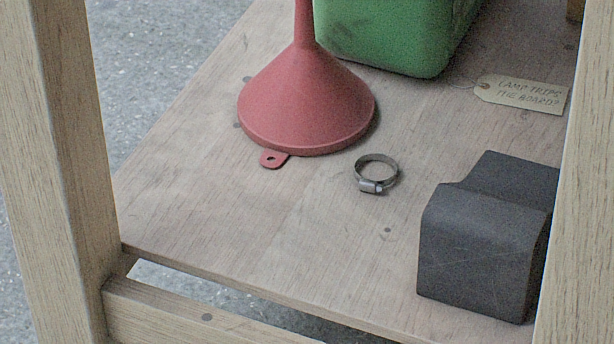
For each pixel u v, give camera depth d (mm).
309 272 1182
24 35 975
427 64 1353
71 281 1160
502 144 1309
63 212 1098
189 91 1376
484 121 1335
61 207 1095
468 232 1085
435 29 1324
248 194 1259
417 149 1304
